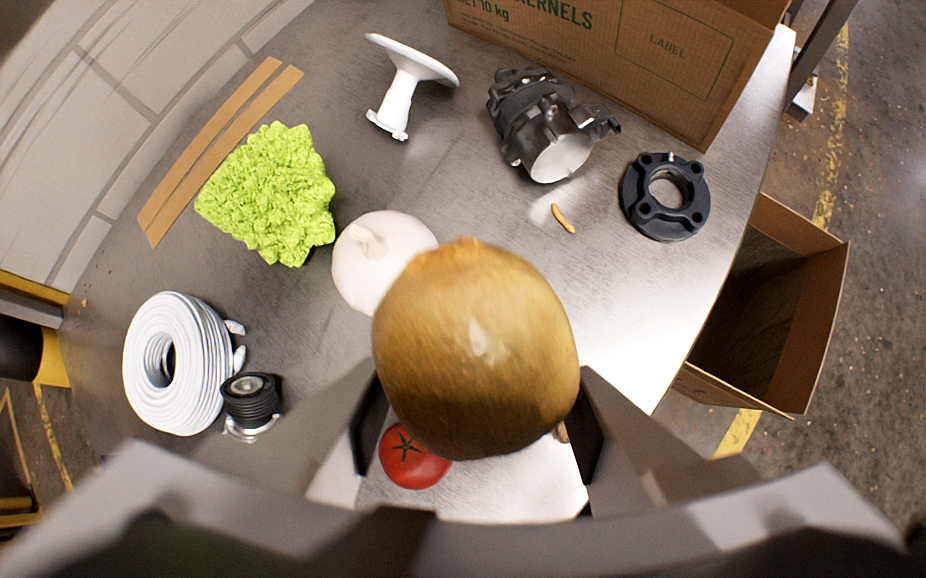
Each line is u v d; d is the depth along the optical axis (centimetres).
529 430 7.2
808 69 82.7
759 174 36.0
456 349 6.9
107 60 40.1
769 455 76.3
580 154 36.5
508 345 7.0
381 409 8.9
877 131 110.0
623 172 39.1
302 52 57.4
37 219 38.7
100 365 39.2
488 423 6.9
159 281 43.5
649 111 39.8
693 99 33.6
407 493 28.9
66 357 40.7
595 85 43.1
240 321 39.0
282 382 35.3
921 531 42.0
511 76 37.5
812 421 76.4
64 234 44.0
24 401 121.7
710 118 33.7
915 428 60.8
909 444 59.4
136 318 35.4
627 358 31.3
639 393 29.7
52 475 100.3
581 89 44.6
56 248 43.2
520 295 7.5
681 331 31.2
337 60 54.5
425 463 25.5
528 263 8.6
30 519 80.3
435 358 7.0
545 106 34.2
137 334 34.3
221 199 31.1
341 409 7.2
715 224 34.8
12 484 97.0
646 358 30.9
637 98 39.7
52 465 102.9
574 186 39.4
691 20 27.0
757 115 39.1
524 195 40.0
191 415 30.0
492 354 6.9
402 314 7.5
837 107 119.0
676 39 29.8
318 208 35.3
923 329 73.8
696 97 33.1
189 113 57.6
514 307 7.3
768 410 52.8
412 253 32.3
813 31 75.5
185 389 30.4
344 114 49.2
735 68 27.1
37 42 29.4
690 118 35.8
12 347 40.8
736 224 34.3
